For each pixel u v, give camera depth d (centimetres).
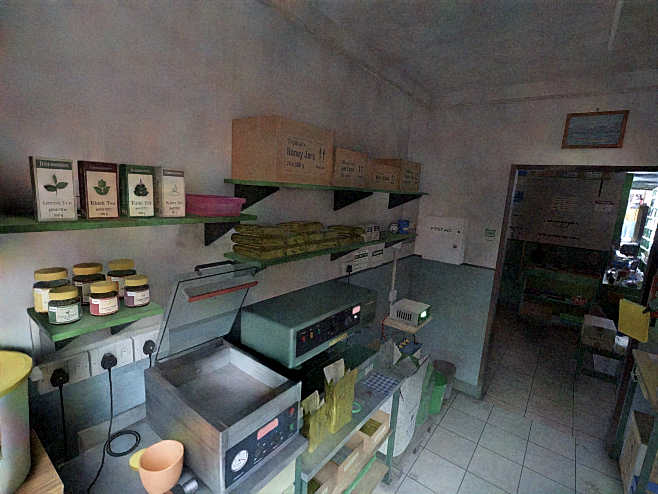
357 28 181.7
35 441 89.6
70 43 90.7
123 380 116.7
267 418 102.8
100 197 85.0
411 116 266.8
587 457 234.8
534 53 197.7
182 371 118.5
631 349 228.4
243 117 139.8
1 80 81.2
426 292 316.0
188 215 108.2
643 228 947.5
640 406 229.0
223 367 132.7
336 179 154.7
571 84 233.5
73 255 99.0
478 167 276.4
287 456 110.5
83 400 107.3
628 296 454.3
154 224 92.8
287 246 142.8
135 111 106.4
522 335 440.7
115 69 100.1
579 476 217.9
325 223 197.8
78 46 92.2
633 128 216.4
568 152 238.7
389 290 287.3
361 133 213.8
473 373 297.0
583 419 276.2
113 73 99.9
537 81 243.8
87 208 83.1
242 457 96.0
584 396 309.5
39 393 94.9
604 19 155.9
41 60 86.5
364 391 175.3
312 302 162.0
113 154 103.3
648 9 145.4
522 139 255.1
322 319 146.6
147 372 113.4
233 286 110.1
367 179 178.7
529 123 251.3
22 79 84.2
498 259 274.0
